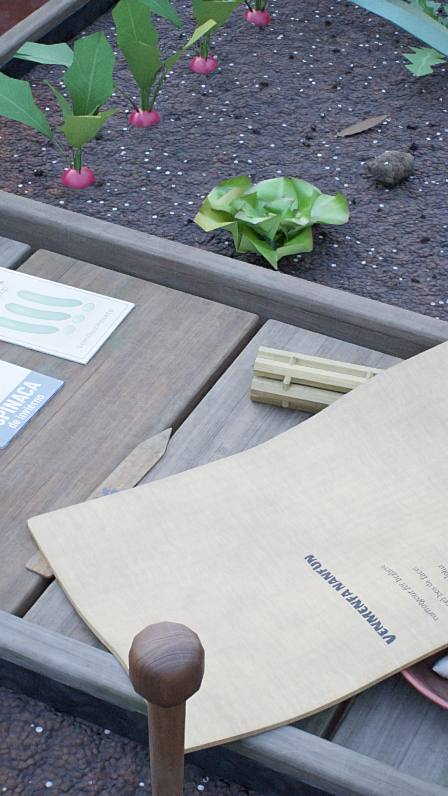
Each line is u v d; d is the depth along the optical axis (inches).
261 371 39.67
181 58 56.29
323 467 37.98
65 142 51.71
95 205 48.74
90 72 48.62
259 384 39.72
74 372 41.31
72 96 48.91
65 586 34.94
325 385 39.37
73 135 47.68
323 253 47.00
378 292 45.42
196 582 35.24
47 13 56.11
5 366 41.32
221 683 32.16
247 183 47.68
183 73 55.58
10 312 43.19
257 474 37.96
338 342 42.53
